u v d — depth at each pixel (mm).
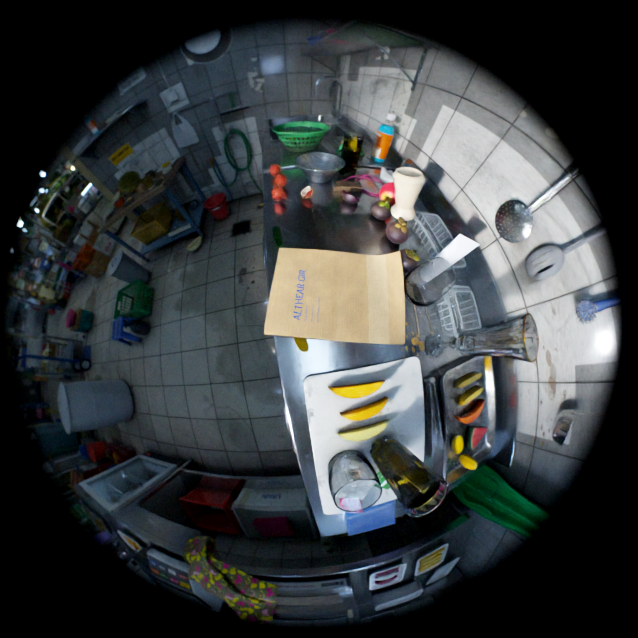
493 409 244
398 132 359
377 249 361
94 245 1062
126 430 896
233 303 1226
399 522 512
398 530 449
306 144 445
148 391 1031
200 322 1189
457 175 259
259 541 483
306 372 298
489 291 289
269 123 675
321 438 255
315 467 241
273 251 355
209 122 582
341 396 263
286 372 298
